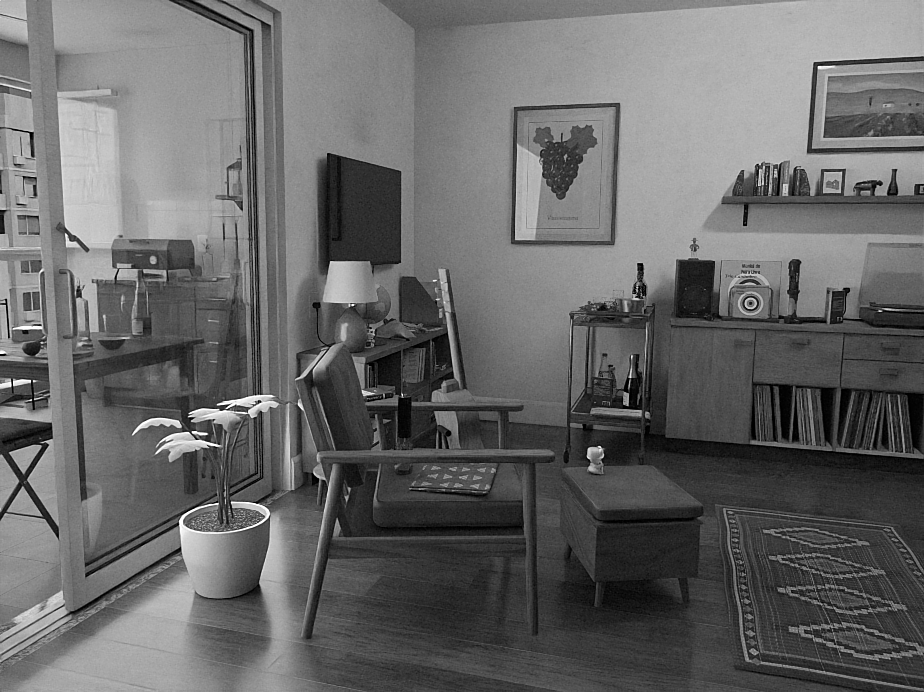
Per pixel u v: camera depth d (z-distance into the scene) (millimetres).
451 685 2036
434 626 2345
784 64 4262
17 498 3434
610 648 2231
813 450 4100
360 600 2507
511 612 2439
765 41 4275
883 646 2252
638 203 4590
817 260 4339
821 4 4171
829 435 4107
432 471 2524
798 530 3155
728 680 2075
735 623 2377
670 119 4475
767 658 2179
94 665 2110
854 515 3350
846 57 4168
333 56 3790
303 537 3028
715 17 4335
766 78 4298
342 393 2290
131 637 2259
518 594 2564
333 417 2243
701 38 4371
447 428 3153
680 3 4268
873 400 3943
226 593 2495
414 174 4983
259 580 2644
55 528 2906
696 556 2477
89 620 2356
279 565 2767
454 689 2018
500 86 4744
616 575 2449
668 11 4404
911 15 4054
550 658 2173
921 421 3958
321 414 2373
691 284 4232
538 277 4827
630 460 4149
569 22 4574
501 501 2307
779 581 2677
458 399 3054
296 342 3573
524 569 2759
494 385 5005
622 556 2443
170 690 1998
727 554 2903
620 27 4492
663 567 2467
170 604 2464
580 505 2598
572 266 4755
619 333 4722
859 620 2406
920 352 3823
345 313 3591
